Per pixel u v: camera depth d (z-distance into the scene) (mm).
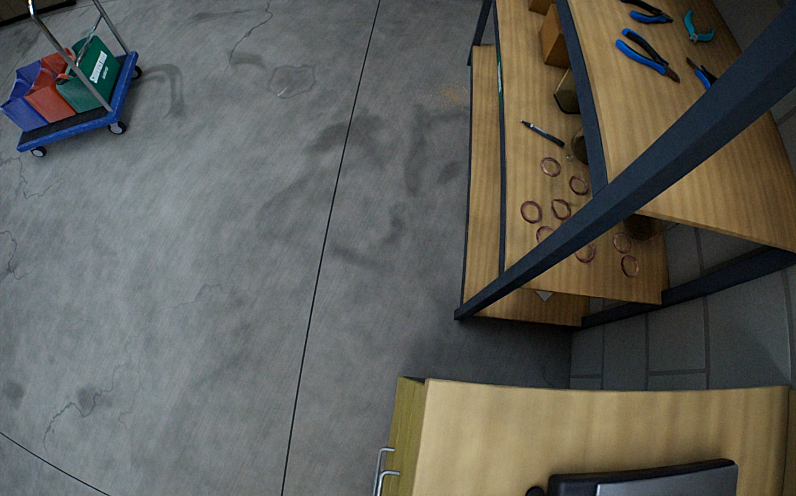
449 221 1430
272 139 1556
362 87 1652
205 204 1454
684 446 354
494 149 1379
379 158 1521
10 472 1026
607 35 481
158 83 1696
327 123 1581
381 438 1171
